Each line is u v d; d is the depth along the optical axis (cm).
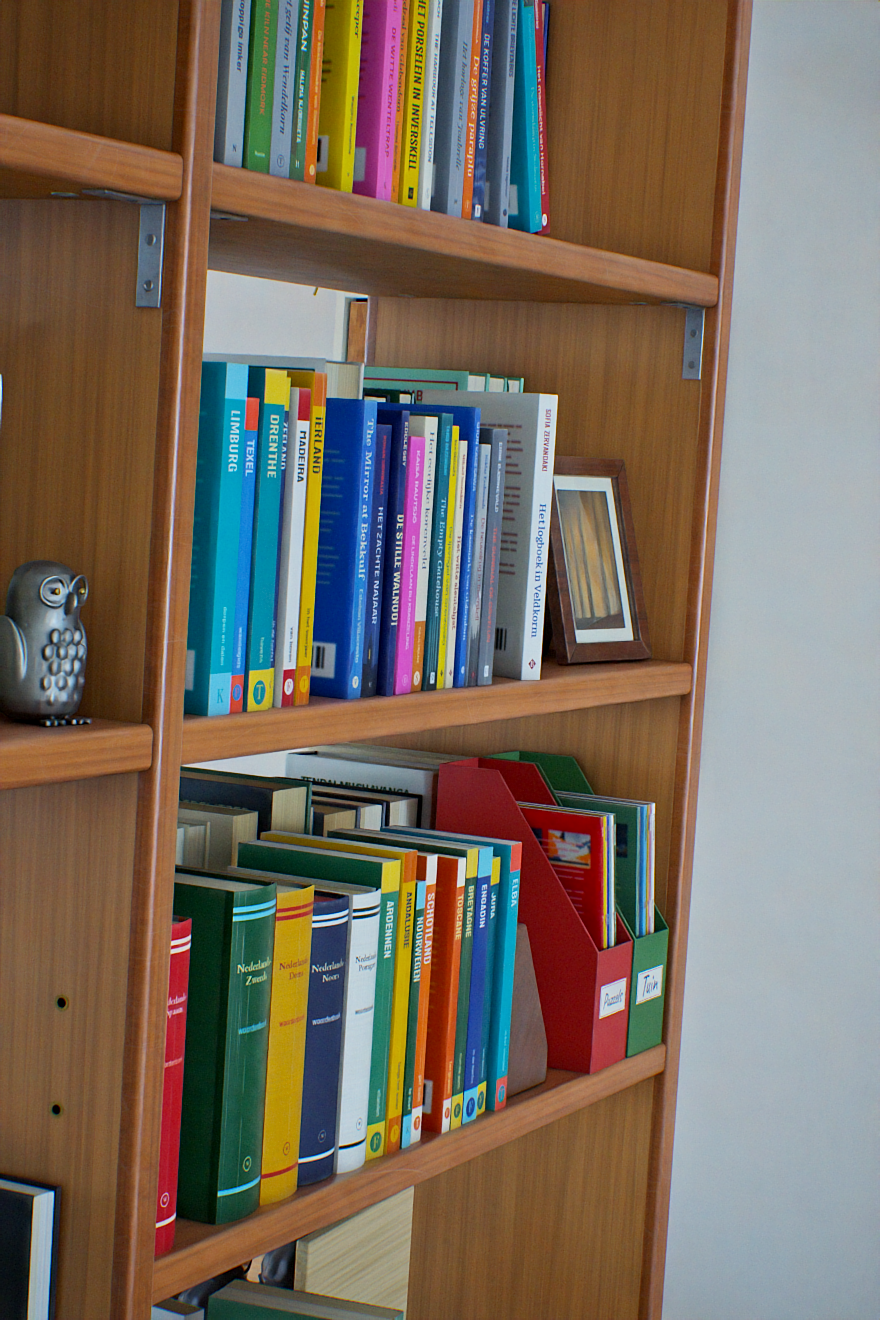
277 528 165.8
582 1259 233.7
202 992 168.1
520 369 232.7
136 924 155.4
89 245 154.9
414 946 188.1
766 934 361.9
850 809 355.6
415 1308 241.6
